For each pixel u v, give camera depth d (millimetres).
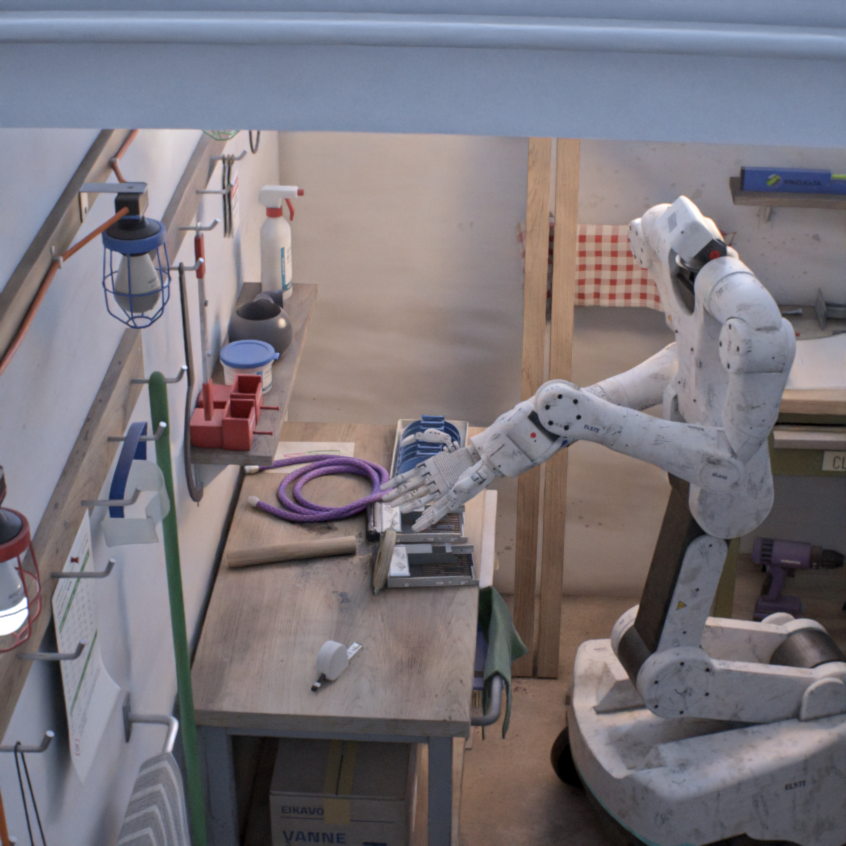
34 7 1084
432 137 4232
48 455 2266
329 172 4287
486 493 3890
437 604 3386
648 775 3609
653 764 3670
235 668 3210
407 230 4347
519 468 3282
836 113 1090
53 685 2317
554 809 4084
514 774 4190
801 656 3819
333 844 3420
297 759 3446
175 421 3108
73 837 2435
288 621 3335
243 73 1099
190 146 3149
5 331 1982
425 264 4387
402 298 4433
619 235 4222
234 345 3404
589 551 4750
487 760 4233
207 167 3209
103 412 2470
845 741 3736
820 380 4018
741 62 1078
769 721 3764
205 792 3511
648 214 3479
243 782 4015
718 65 1080
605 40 1050
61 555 2255
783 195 4141
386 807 3368
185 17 1061
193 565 3323
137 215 2282
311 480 3765
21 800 2167
